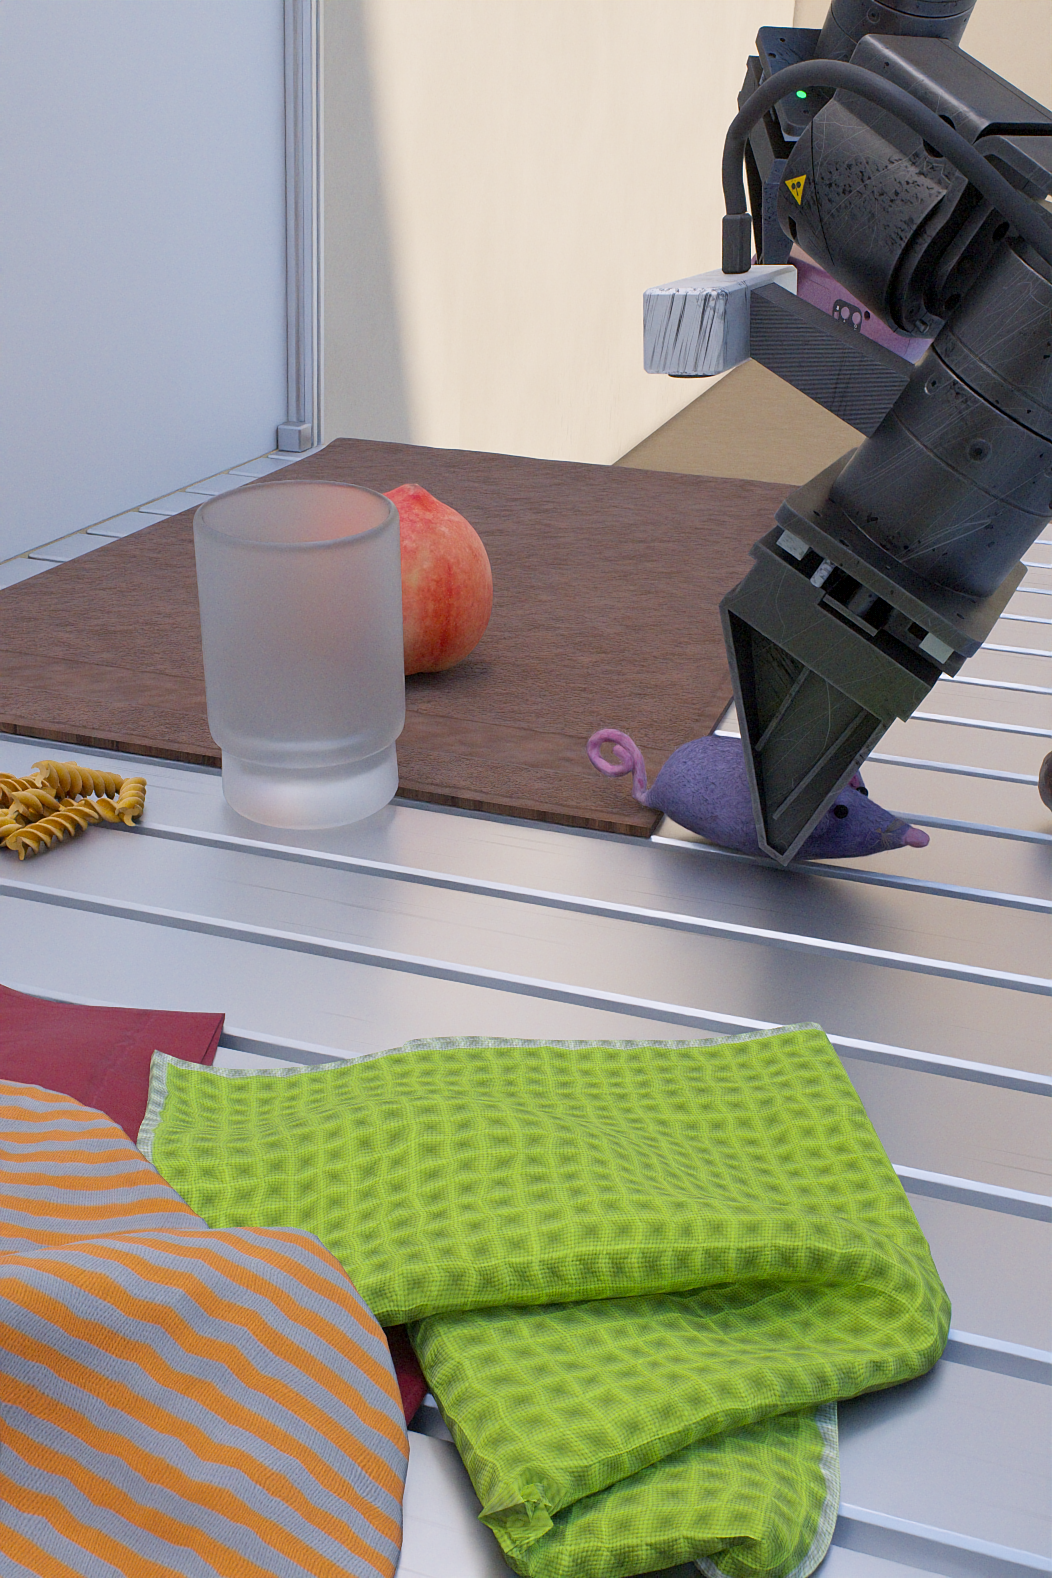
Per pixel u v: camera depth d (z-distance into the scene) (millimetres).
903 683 537
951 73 535
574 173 4153
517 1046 480
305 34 1147
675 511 1096
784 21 6667
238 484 1131
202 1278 335
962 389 520
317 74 1166
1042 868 623
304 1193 389
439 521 741
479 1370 347
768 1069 475
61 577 898
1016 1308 397
